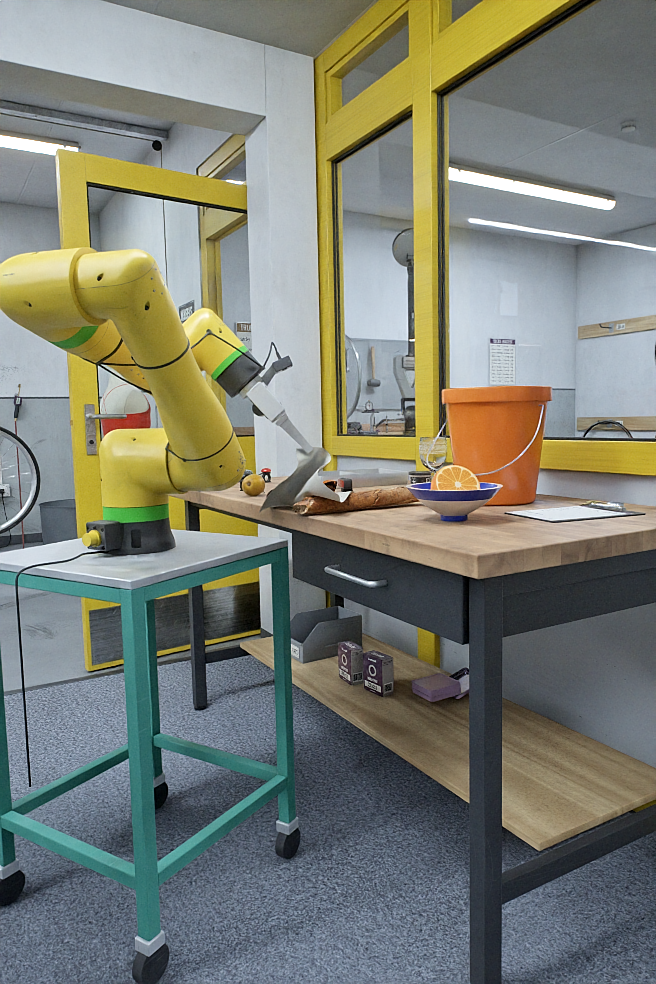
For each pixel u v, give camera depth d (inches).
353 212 216.02
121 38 99.35
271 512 67.95
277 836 64.41
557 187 193.65
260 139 113.40
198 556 55.33
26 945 54.74
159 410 51.32
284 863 64.20
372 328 222.62
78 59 96.78
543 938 54.34
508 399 63.01
